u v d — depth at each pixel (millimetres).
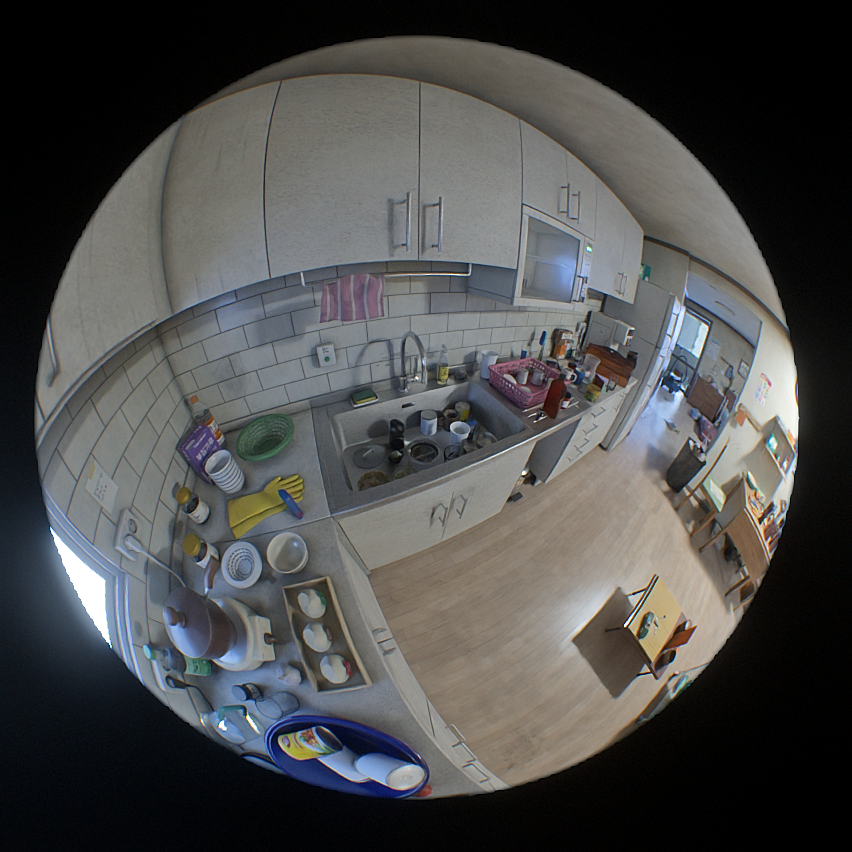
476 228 550
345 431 1054
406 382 1096
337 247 456
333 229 422
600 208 599
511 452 849
